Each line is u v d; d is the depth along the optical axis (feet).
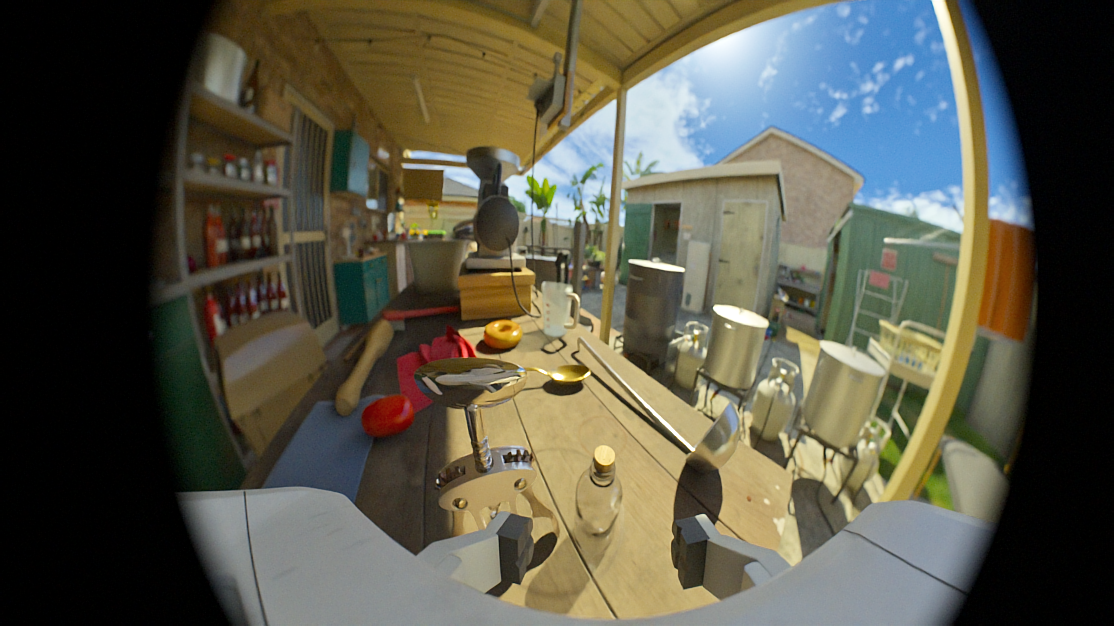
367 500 0.336
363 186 5.387
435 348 1.220
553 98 1.831
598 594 0.336
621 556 0.429
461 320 1.828
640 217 18.064
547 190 23.611
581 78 6.369
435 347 1.231
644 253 18.113
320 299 3.669
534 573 0.366
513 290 2.083
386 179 9.297
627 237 19.283
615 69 5.341
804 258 18.075
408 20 2.781
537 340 1.696
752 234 10.368
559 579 0.363
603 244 34.117
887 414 2.556
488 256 1.947
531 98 2.032
